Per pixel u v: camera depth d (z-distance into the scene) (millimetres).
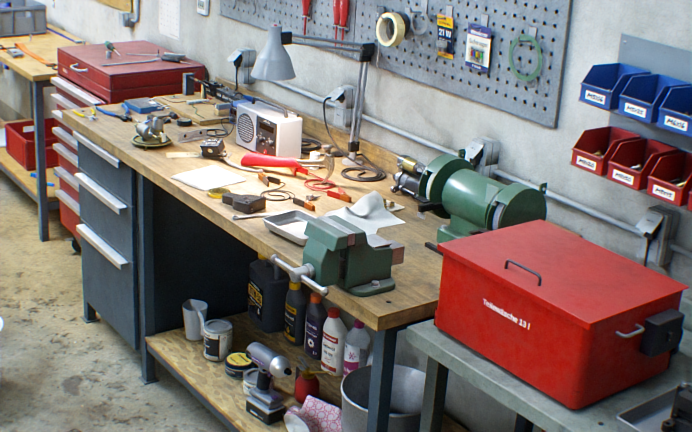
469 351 2221
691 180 2170
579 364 1943
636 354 2046
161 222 3502
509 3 2692
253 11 3792
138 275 3522
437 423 2404
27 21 5317
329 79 3479
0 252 4664
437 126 3051
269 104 3324
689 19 2239
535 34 2630
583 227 2629
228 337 3419
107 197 3529
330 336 3349
